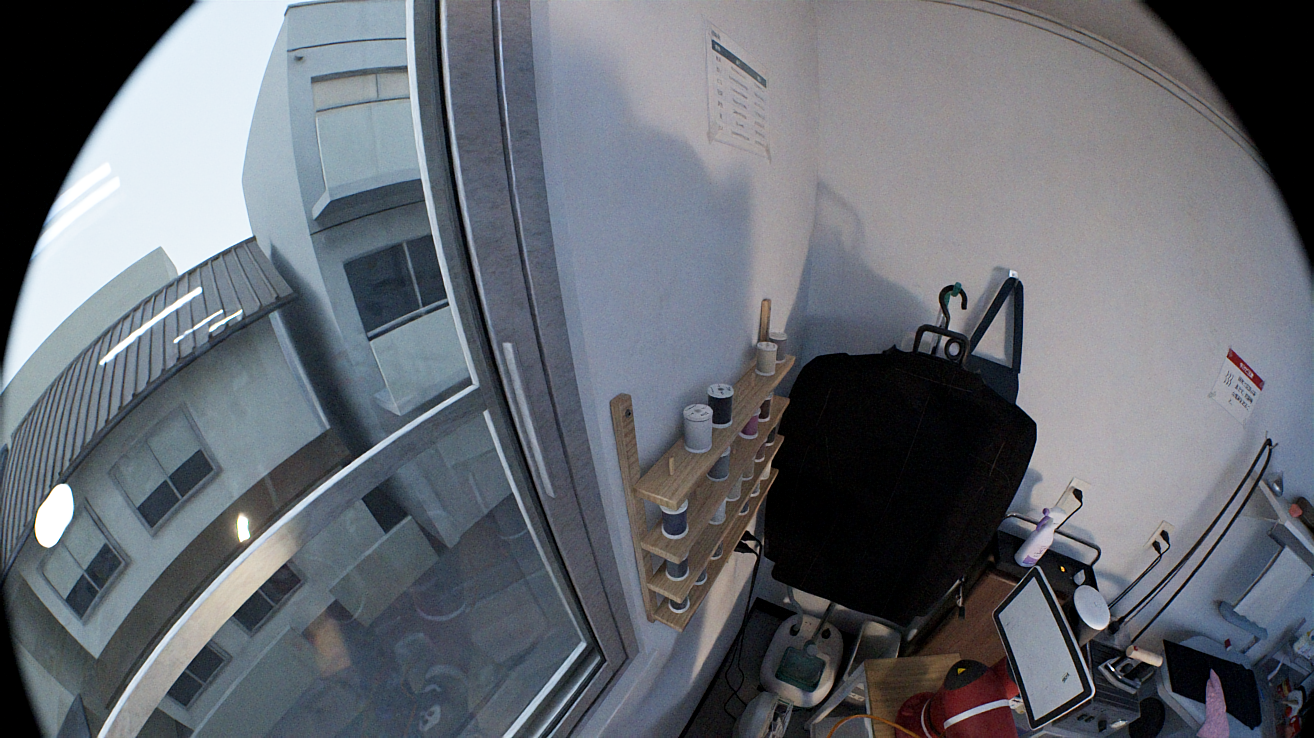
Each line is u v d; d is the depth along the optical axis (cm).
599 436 34.6
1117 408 54.6
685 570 50.4
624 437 35.4
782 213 56.7
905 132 52.1
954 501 68.6
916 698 80.0
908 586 89.3
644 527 44.9
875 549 89.1
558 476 34.1
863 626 142.1
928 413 62.6
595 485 39.0
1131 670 53.2
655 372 39.0
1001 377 71.3
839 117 57.3
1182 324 31.1
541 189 20.9
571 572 40.7
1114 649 63.7
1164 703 52.3
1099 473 65.4
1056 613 40.1
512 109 15.8
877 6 32.1
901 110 49.0
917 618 134.8
